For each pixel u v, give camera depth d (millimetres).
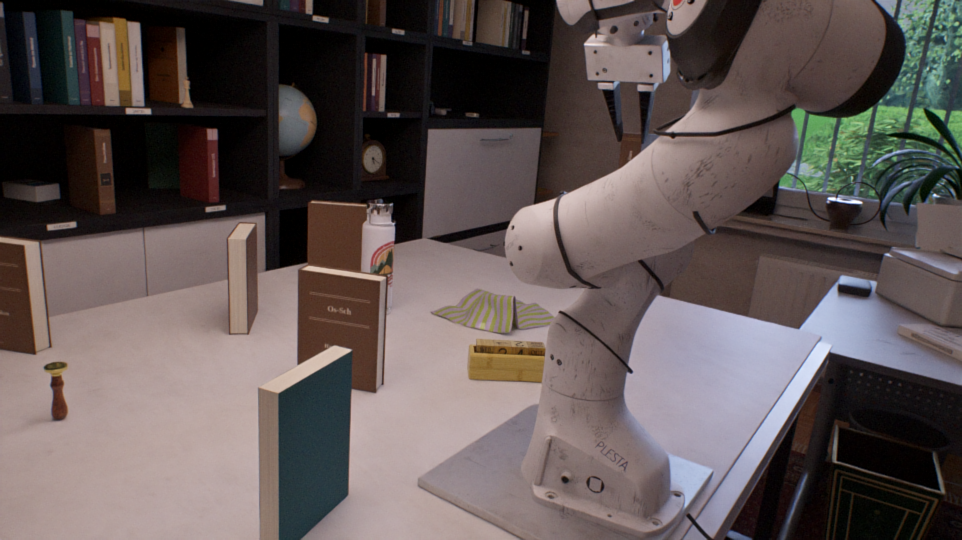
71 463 904
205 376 1185
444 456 990
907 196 2791
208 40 2044
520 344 1265
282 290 1679
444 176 2691
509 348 1252
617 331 840
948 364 1742
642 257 749
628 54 1087
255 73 1945
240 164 2061
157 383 1145
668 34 606
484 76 3366
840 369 2259
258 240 2032
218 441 983
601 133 3665
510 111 3316
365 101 2297
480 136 2834
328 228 1758
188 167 1918
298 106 2124
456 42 2571
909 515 1893
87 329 1348
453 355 1360
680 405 1216
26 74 1471
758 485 2498
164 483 876
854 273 3088
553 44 3735
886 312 2161
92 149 1613
